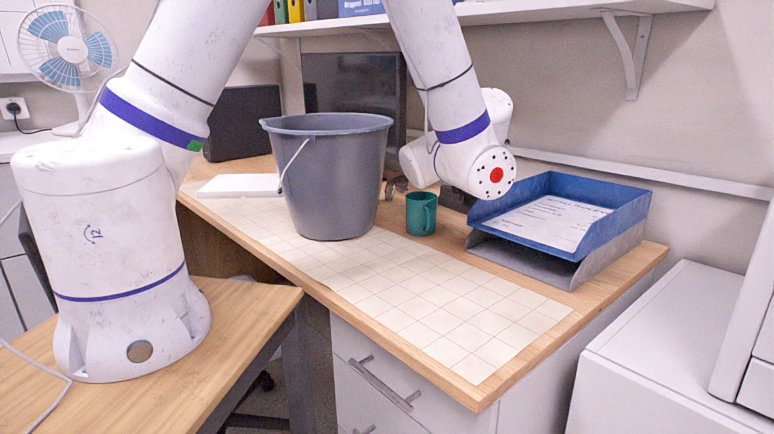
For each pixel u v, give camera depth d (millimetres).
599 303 781
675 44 906
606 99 1036
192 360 585
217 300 728
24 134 1468
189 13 621
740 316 541
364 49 1637
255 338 629
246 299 730
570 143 1129
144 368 554
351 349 894
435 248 1006
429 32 639
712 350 686
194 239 2002
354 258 958
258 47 2031
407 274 884
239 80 2014
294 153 934
